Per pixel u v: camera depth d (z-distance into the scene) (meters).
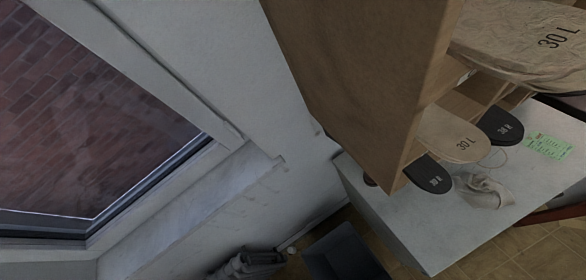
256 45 0.368
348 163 0.784
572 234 1.062
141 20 0.270
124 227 0.701
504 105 0.390
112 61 0.369
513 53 0.134
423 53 0.119
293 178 0.827
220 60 0.356
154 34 0.286
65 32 0.317
